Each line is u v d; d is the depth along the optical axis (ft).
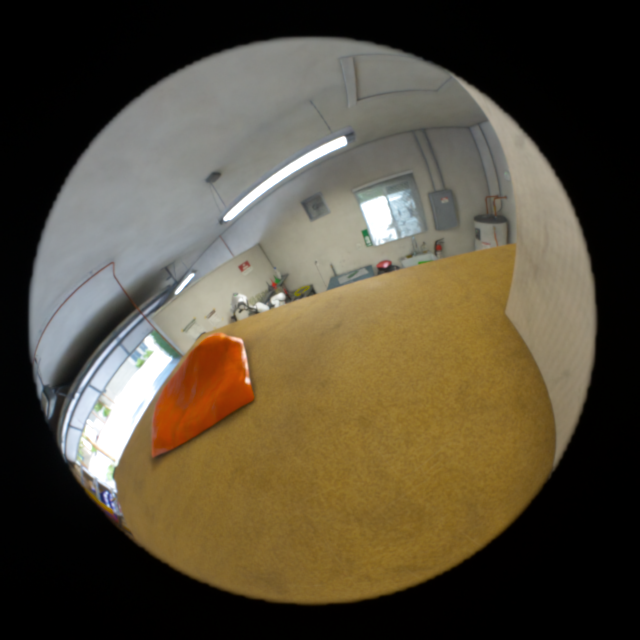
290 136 2.648
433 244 6.627
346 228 7.452
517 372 0.174
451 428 0.205
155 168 1.248
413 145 3.830
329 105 1.663
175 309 4.390
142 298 7.385
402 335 0.443
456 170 3.796
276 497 0.233
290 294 10.650
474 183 3.757
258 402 0.500
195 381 0.691
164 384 1.121
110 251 1.897
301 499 0.218
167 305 4.144
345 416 0.342
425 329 0.413
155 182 1.560
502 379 0.194
